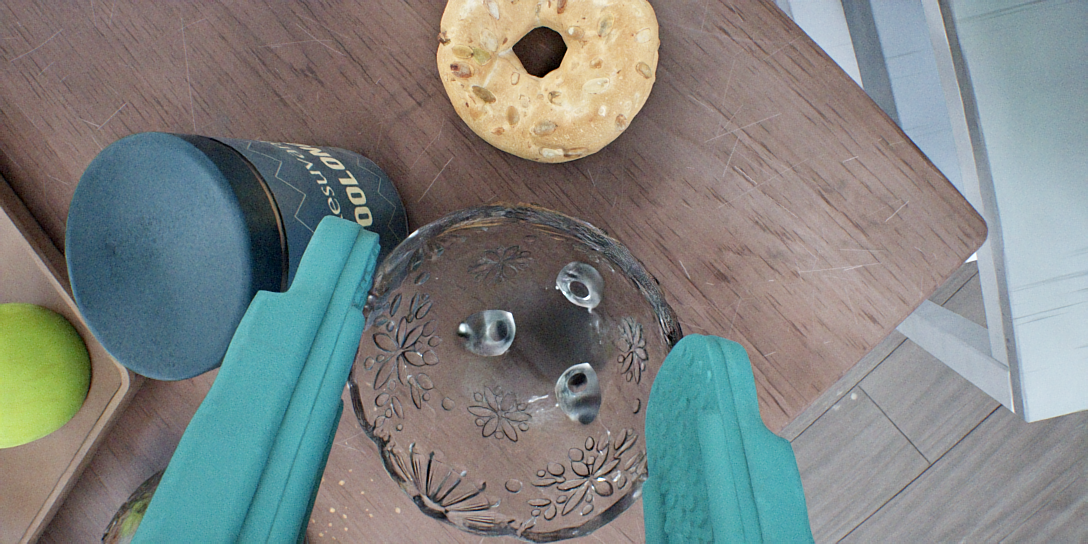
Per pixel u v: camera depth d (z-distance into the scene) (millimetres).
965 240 244
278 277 194
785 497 104
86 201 191
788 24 247
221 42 299
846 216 253
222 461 74
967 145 327
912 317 495
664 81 261
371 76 286
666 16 257
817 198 254
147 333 192
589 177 272
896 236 250
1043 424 913
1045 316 310
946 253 246
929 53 599
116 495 353
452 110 280
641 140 266
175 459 73
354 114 290
